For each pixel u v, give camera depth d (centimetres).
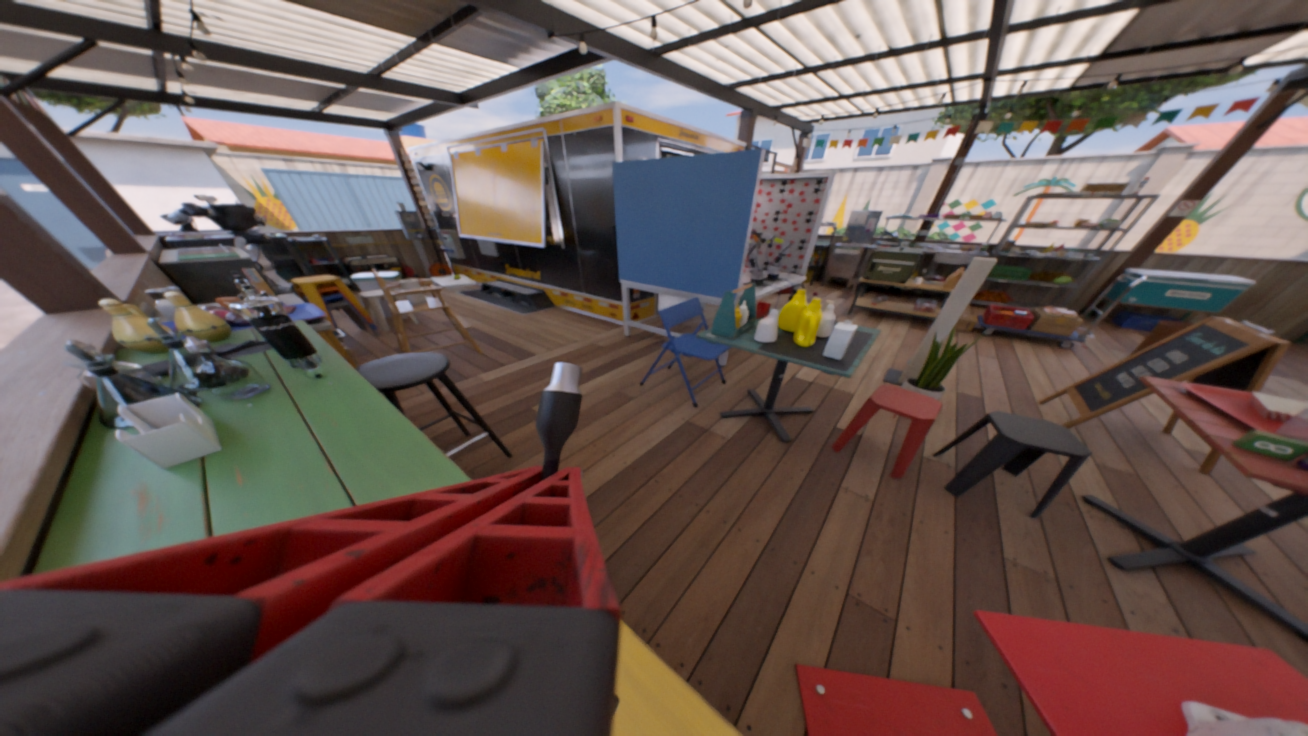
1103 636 42.4
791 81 333.6
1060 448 122.1
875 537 127.0
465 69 297.6
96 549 40.6
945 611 103.9
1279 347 131.9
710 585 109.9
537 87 931.5
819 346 148.8
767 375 249.9
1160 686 38.0
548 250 372.9
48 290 108.4
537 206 328.5
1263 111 292.0
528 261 408.5
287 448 57.8
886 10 208.0
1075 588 110.9
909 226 811.6
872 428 190.9
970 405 215.4
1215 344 150.9
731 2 195.8
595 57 234.3
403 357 132.0
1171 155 560.3
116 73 299.6
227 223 330.8
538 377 241.3
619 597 106.1
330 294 282.1
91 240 560.3
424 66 288.9
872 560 118.6
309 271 460.7
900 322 375.1
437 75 309.5
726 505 139.7
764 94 368.9
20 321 333.9
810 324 141.1
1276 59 287.2
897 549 122.7
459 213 425.0
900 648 94.9
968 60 280.5
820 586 110.2
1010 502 143.4
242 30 226.0
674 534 126.9
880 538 126.7
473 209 401.9
